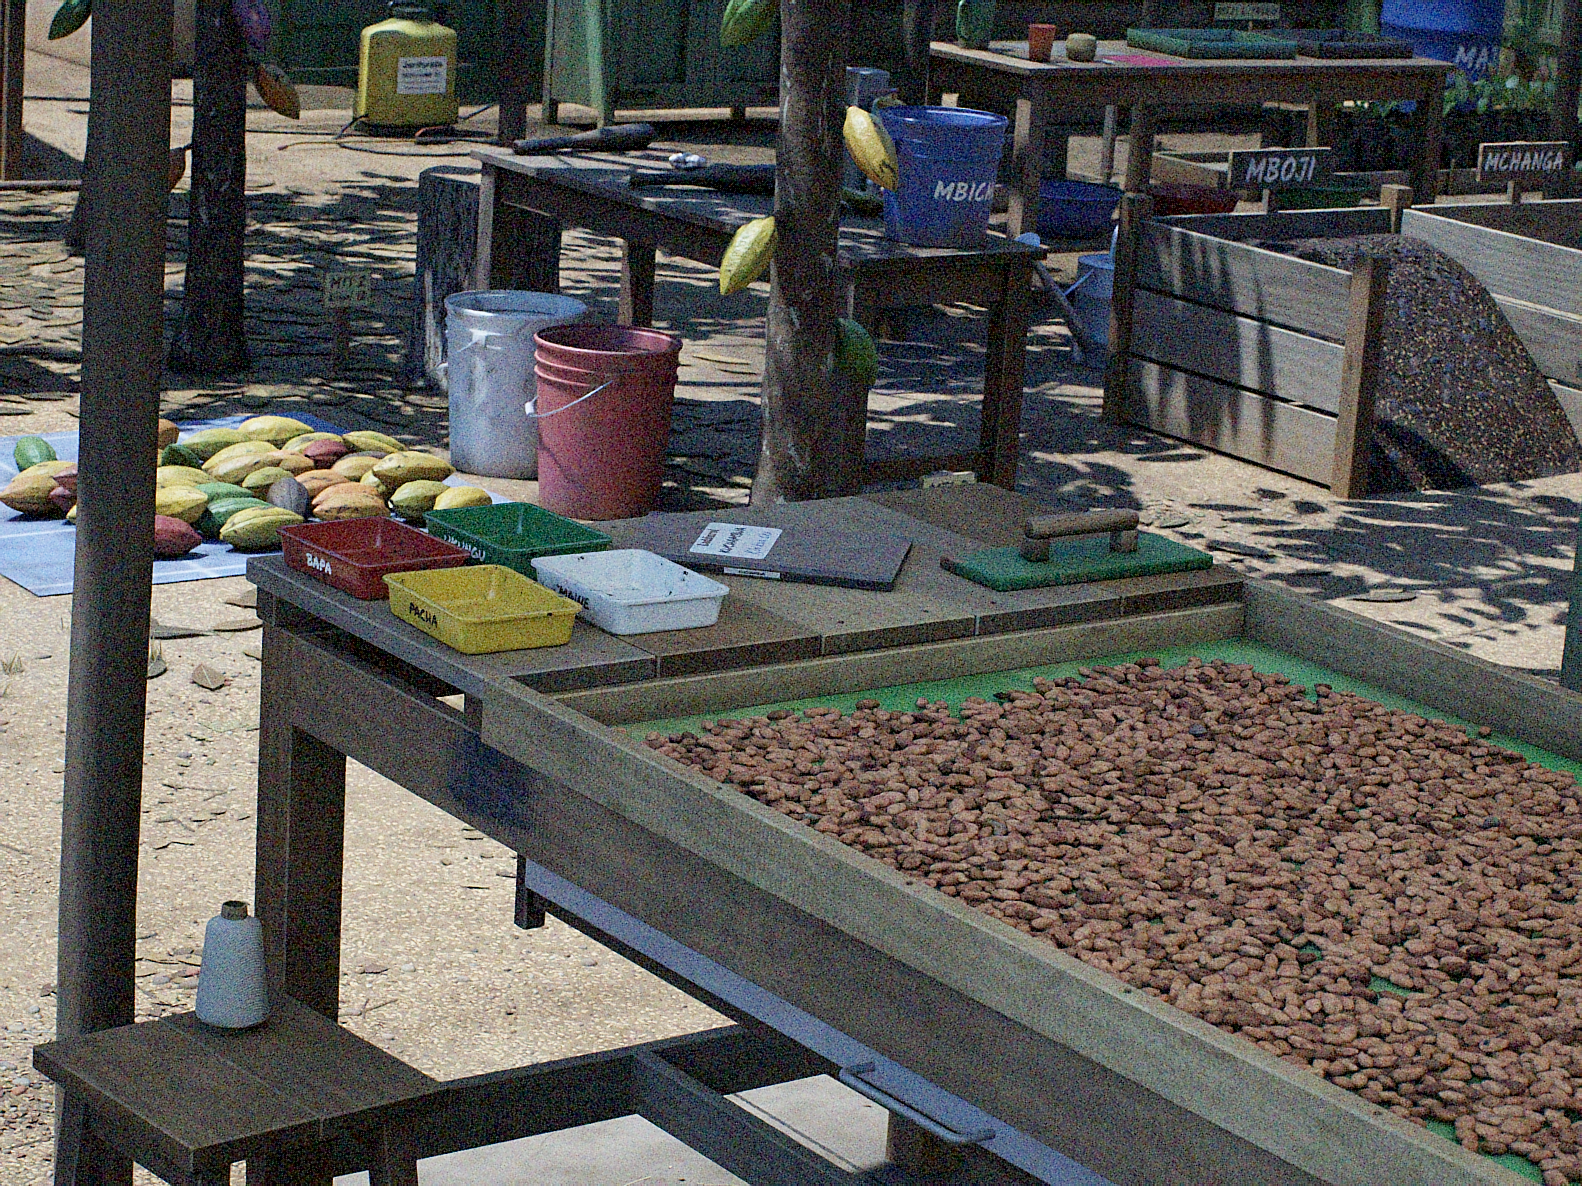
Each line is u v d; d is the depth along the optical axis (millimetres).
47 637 6604
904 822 3308
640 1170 4508
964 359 9687
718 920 3233
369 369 9082
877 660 3752
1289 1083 2635
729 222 7741
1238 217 9134
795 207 6938
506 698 3453
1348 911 3146
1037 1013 2862
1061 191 10760
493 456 8031
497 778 3509
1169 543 4125
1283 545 7917
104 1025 4049
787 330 7011
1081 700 3739
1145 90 10370
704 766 3444
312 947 3924
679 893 3278
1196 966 3008
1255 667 3936
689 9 13408
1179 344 8850
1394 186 9459
